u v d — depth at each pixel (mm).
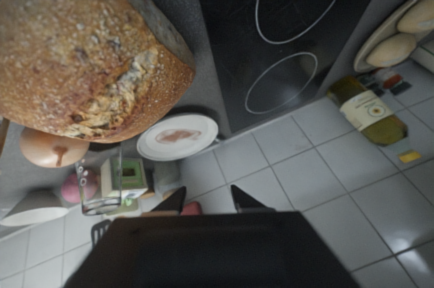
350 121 476
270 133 549
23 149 216
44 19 108
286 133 538
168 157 487
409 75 527
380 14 315
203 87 314
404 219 394
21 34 111
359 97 441
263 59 299
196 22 212
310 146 506
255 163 521
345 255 391
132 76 150
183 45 184
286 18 245
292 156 505
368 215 411
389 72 470
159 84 169
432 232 375
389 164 444
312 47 318
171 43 164
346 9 270
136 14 131
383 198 418
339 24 292
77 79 129
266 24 242
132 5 129
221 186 515
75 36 116
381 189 426
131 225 101
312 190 458
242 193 155
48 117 146
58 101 135
